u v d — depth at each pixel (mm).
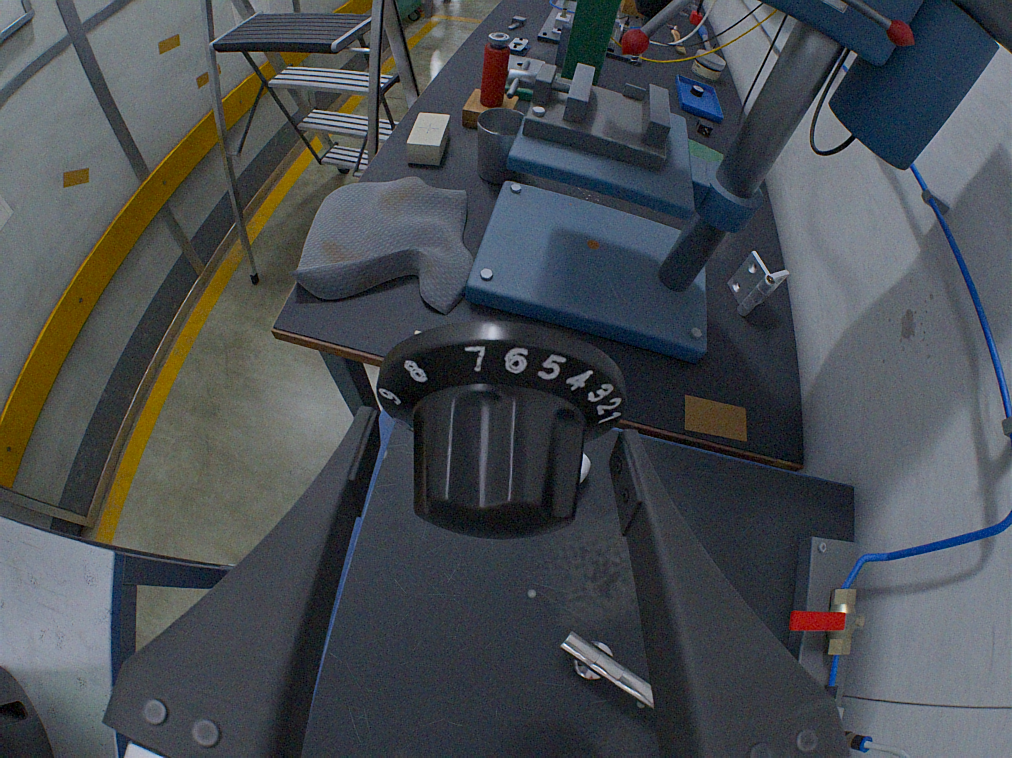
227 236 1538
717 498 370
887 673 256
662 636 71
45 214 684
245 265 1539
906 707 214
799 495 378
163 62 863
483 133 566
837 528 366
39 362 769
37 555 240
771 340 580
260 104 1420
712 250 474
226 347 1389
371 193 597
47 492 842
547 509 87
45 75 509
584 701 288
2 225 559
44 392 801
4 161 502
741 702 54
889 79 217
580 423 99
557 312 520
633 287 541
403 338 516
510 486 83
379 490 344
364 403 758
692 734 52
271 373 1370
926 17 157
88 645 222
